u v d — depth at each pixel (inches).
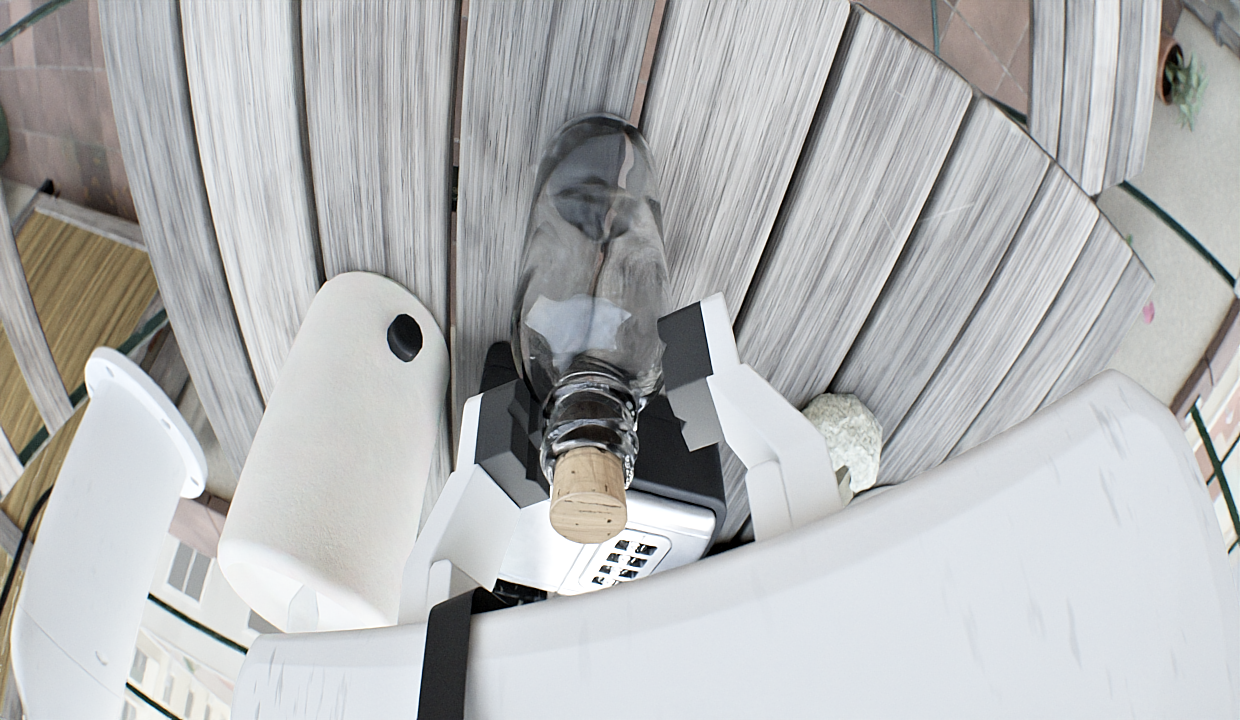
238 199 6.17
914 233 6.87
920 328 7.85
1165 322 25.37
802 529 2.35
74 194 32.27
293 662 3.18
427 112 5.72
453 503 3.80
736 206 6.58
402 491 6.05
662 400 8.62
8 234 7.34
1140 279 6.78
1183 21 18.65
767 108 5.74
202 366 8.35
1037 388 8.91
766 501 2.76
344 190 6.28
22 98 22.23
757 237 6.87
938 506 2.03
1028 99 14.40
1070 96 13.50
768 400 3.12
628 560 8.48
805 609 2.09
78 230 28.03
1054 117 14.26
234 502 4.82
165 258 6.65
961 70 30.37
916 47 5.07
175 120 5.19
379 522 5.48
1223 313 17.60
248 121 5.46
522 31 5.20
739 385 3.29
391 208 6.51
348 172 6.12
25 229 23.73
